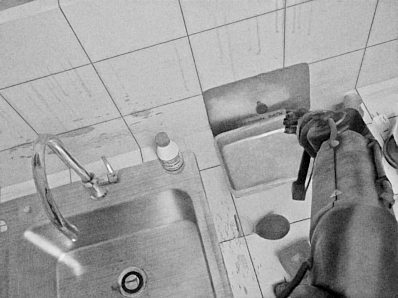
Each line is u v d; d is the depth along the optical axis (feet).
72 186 3.806
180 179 3.676
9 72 2.786
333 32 3.159
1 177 3.799
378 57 3.543
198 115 3.669
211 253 3.329
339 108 3.457
